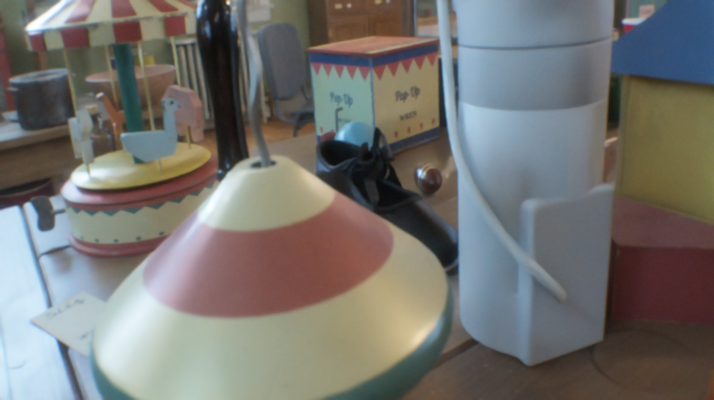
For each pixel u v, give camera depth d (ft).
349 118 2.622
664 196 1.481
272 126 15.358
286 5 16.242
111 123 6.579
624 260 1.266
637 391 1.088
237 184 0.755
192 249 0.731
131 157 2.103
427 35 17.996
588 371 1.154
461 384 1.148
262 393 0.612
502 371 1.176
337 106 2.668
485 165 1.132
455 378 1.166
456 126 1.178
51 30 1.643
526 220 1.098
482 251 1.191
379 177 1.851
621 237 1.289
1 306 1.590
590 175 1.110
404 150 2.665
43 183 6.892
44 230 1.988
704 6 1.251
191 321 0.668
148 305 0.714
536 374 1.159
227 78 1.175
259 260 0.693
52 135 6.249
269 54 8.334
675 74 1.342
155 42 14.416
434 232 1.541
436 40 2.673
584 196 1.111
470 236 1.216
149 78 6.668
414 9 11.117
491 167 1.122
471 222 1.203
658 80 1.430
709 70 1.273
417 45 2.590
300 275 0.687
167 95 2.164
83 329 1.444
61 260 1.849
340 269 0.707
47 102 6.258
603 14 1.028
